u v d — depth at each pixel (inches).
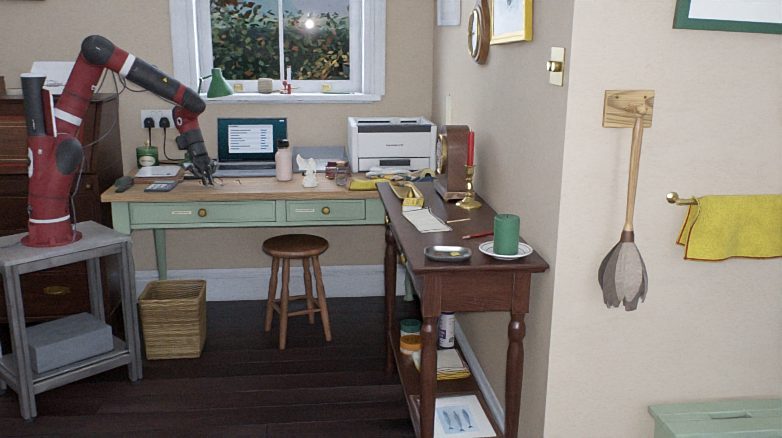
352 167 129.70
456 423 88.45
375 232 150.56
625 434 79.04
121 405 108.21
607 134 70.08
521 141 84.02
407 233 84.90
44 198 102.86
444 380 100.04
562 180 70.78
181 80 137.82
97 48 104.66
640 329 75.93
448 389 97.56
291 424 103.50
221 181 121.82
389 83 143.02
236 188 116.68
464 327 117.72
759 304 76.71
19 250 101.71
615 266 69.61
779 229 71.38
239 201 115.62
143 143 140.83
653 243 73.56
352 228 149.80
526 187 82.41
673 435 71.39
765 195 71.25
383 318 141.52
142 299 122.31
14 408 107.07
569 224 72.04
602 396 77.50
